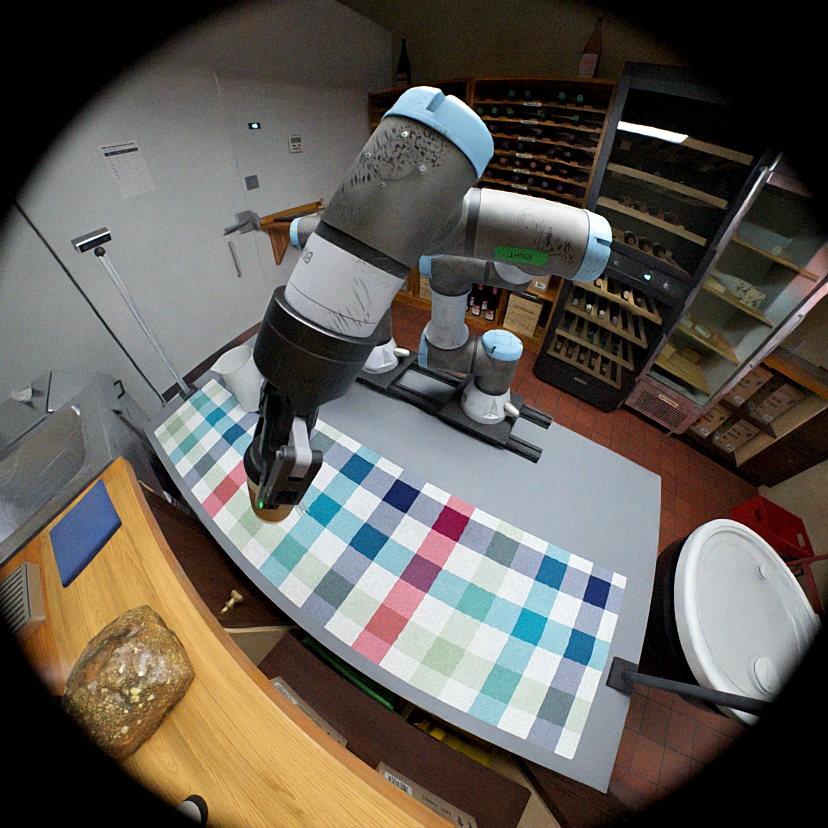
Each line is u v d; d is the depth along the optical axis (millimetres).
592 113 818
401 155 91
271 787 142
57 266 554
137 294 863
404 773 345
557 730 272
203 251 1052
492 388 604
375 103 1210
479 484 608
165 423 693
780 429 962
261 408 226
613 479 604
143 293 887
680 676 347
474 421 676
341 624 411
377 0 838
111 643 163
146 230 758
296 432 159
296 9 610
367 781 159
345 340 141
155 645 187
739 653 304
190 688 194
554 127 976
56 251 510
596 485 596
